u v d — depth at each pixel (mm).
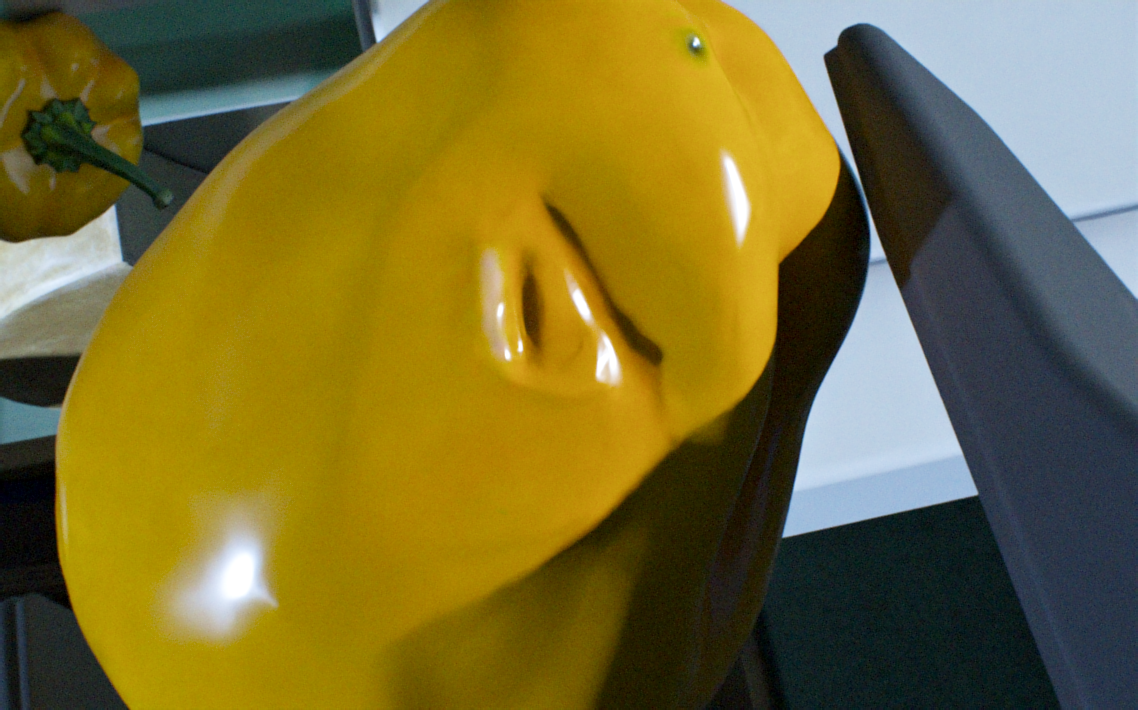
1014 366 152
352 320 156
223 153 668
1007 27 489
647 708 167
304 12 600
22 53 553
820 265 164
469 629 159
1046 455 148
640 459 158
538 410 156
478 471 156
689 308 156
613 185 155
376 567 157
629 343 157
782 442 171
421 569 157
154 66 609
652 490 158
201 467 160
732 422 158
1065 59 488
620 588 160
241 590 160
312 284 158
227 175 167
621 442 157
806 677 1963
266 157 165
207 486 160
